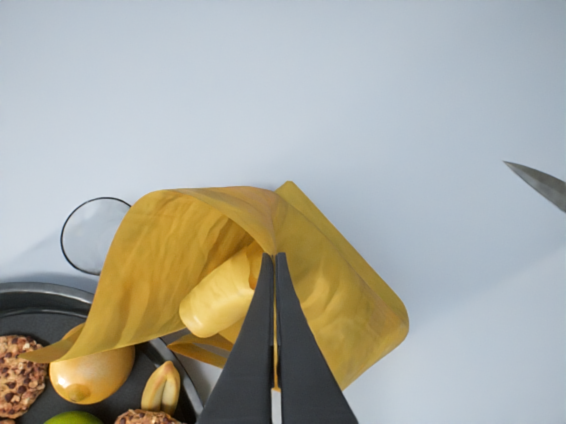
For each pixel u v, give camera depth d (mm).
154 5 471
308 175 417
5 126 419
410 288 387
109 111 429
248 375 115
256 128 430
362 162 423
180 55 452
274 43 462
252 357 121
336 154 425
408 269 392
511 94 455
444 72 460
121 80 440
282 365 119
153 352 349
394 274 390
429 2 488
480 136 438
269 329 133
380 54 463
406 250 398
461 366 368
